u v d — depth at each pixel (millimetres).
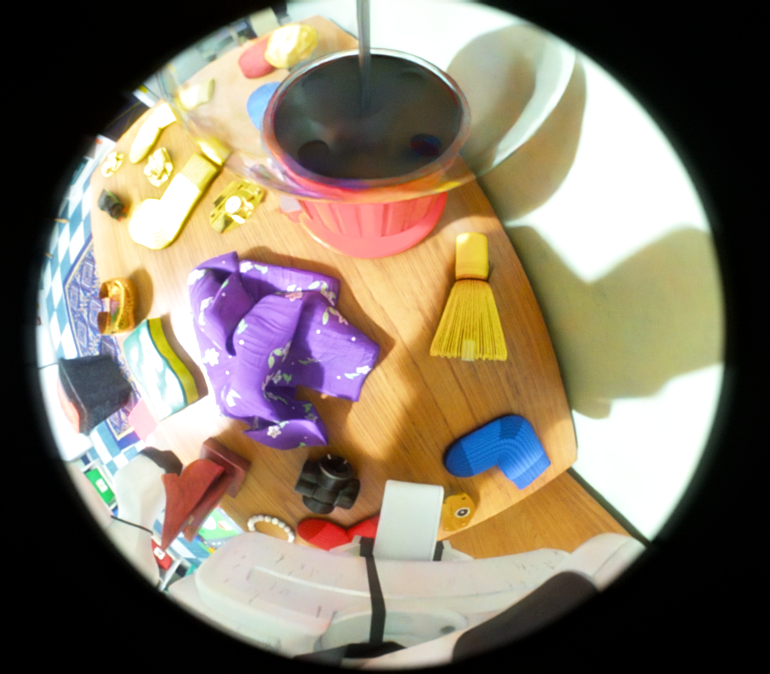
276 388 237
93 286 1015
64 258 960
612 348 169
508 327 242
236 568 73
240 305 184
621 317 146
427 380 246
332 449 253
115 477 232
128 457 1180
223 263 191
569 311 215
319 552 109
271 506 264
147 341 208
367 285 234
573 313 210
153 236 207
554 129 113
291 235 226
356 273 232
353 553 131
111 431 1147
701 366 72
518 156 166
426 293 236
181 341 235
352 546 133
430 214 196
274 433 208
